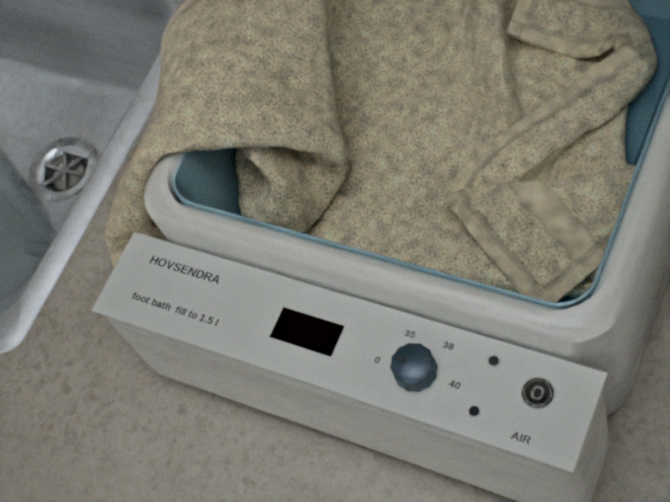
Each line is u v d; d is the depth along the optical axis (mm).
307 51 759
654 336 735
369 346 660
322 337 669
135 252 729
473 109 804
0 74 1214
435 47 844
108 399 806
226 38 747
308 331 673
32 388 825
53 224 1106
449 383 638
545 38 812
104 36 1077
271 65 749
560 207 719
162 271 717
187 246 729
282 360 669
